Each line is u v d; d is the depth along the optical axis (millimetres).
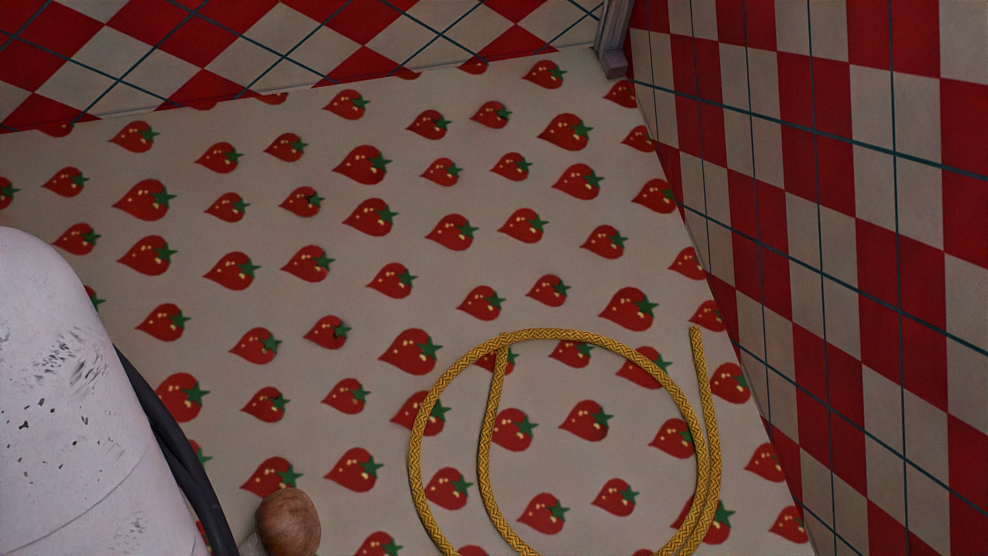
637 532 928
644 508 938
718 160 976
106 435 394
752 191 925
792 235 875
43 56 988
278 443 937
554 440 959
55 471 380
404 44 1088
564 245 1048
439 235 1041
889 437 793
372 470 933
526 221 1056
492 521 917
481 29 1098
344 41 1064
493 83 1127
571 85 1134
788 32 827
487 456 939
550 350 997
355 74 1105
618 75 1139
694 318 1024
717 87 953
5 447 367
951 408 718
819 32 788
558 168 1086
